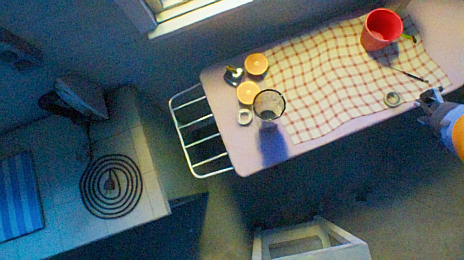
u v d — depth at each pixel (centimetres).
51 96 68.7
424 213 153.1
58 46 62.9
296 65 86.3
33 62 58.9
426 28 85.3
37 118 90.9
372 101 81.7
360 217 155.8
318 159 165.0
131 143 84.6
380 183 158.9
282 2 79.0
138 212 79.9
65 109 79.2
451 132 41.5
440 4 86.7
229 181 166.8
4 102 75.4
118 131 85.8
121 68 81.6
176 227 163.6
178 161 116.3
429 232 150.7
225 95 86.2
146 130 87.8
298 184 162.9
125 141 84.9
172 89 108.8
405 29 85.8
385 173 159.8
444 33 84.5
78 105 72.2
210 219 162.9
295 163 165.7
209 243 160.0
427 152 160.2
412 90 81.4
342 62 85.2
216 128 174.6
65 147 86.3
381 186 158.5
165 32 68.0
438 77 81.5
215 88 87.0
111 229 79.5
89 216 80.8
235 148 82.4
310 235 135.9
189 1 68.6
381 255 150.4
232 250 158.1
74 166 84.6
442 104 50.3
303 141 81.0
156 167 84.1
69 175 84.1
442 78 81.3
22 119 87.8
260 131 82.8
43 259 79.1
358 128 80.6
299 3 82.6
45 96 68.9
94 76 80.2
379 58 84.4
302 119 82.4
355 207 157.3
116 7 58.5
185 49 84.6
